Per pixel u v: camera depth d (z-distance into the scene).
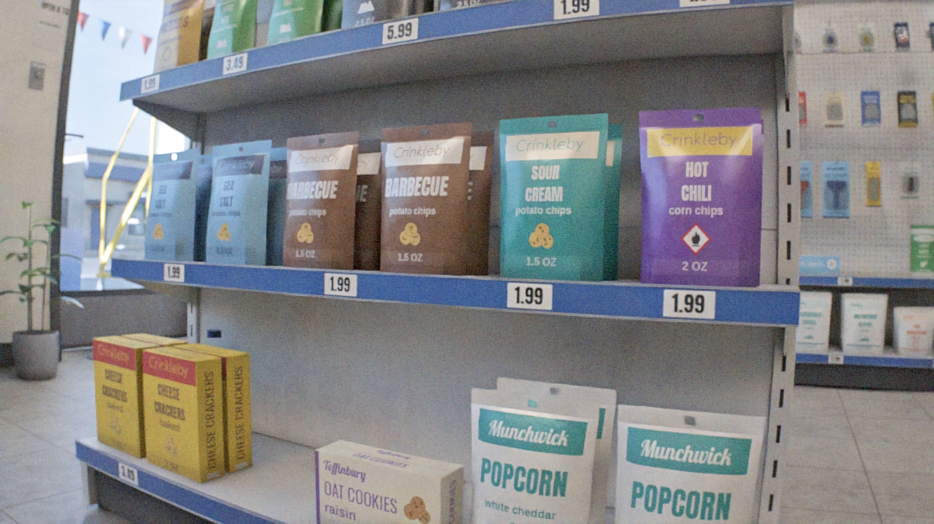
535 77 1.016
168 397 1.009
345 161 0.984
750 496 0.628
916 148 2.537
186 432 0.988
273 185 1.135
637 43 0.855
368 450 0.869
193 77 1.081
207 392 0.995
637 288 0.726
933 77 2.491
